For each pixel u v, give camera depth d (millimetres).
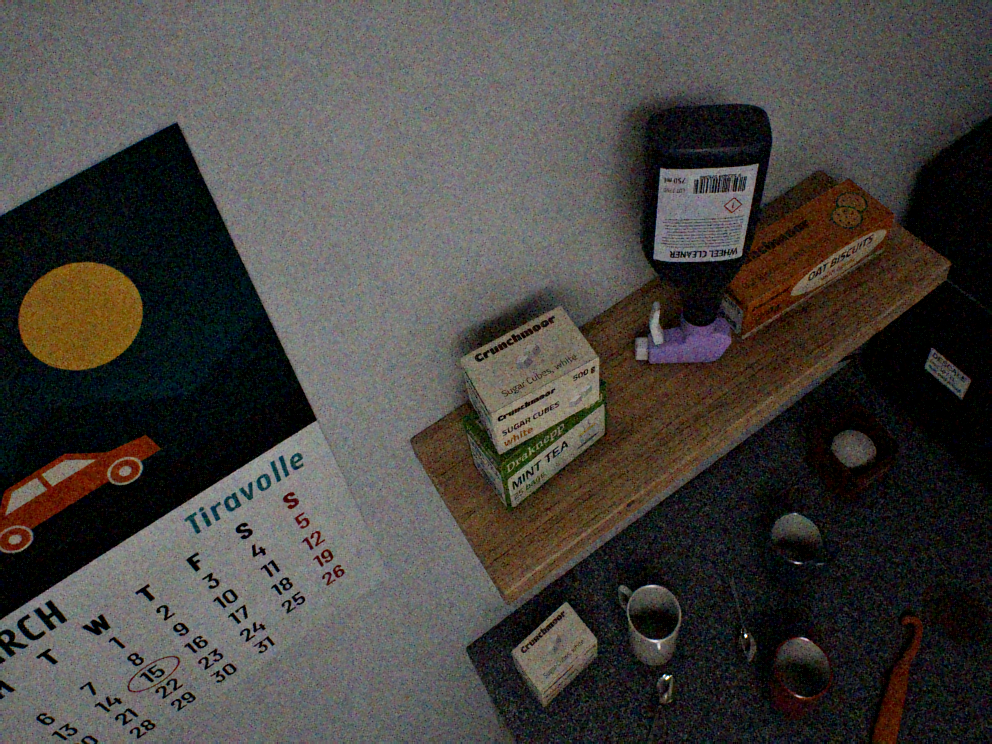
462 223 700
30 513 619
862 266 879
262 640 898
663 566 1244
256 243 595
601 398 752
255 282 615
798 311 856
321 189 599
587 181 759
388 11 547
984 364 1130
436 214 677
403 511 910
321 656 994
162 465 667
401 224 662
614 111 725
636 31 684
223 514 743
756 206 666
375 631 1034
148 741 889
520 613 1234
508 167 692
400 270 691
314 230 617
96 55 460
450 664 1222
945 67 1012
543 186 730
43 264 512
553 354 695
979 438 1201
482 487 787
